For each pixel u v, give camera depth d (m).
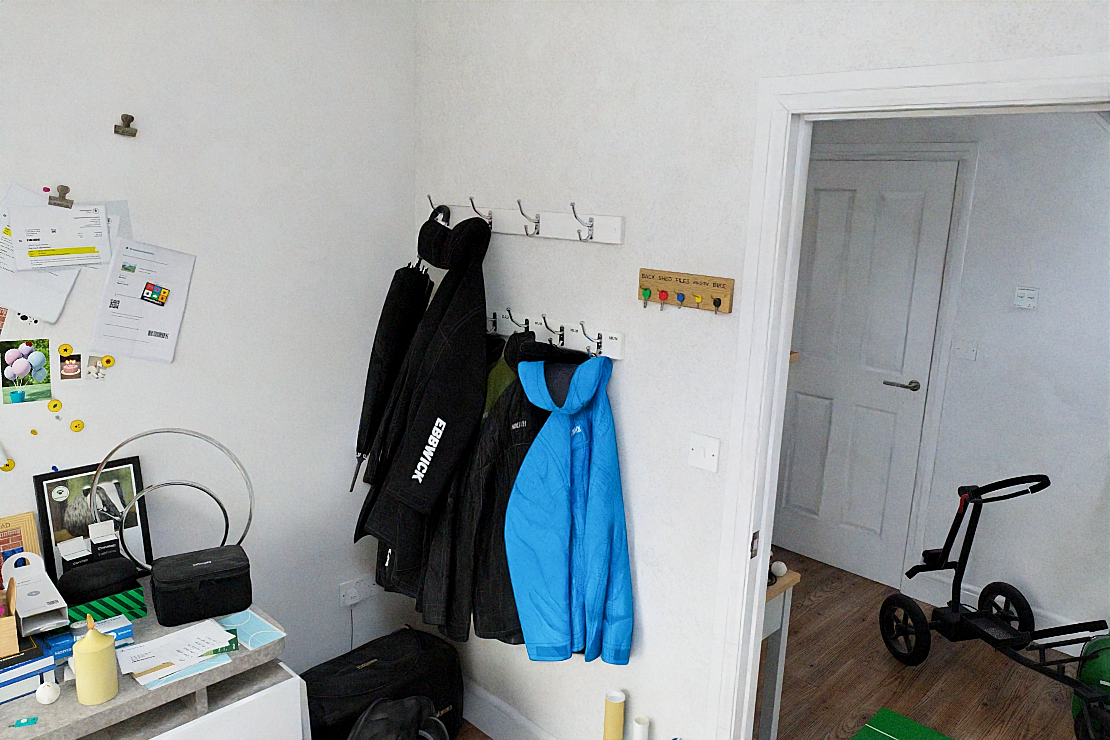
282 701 1.950
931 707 3.005
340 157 2.472
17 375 1.960
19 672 1.678
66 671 1.745
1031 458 3.409
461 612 2.235
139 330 2.142
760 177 1.790
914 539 3.786
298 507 2.578
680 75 1.917
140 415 2.182
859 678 3.170
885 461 3.855
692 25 1.877
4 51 1.832
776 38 1.739
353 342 2.618
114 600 1.946
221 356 2.314
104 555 2.027
